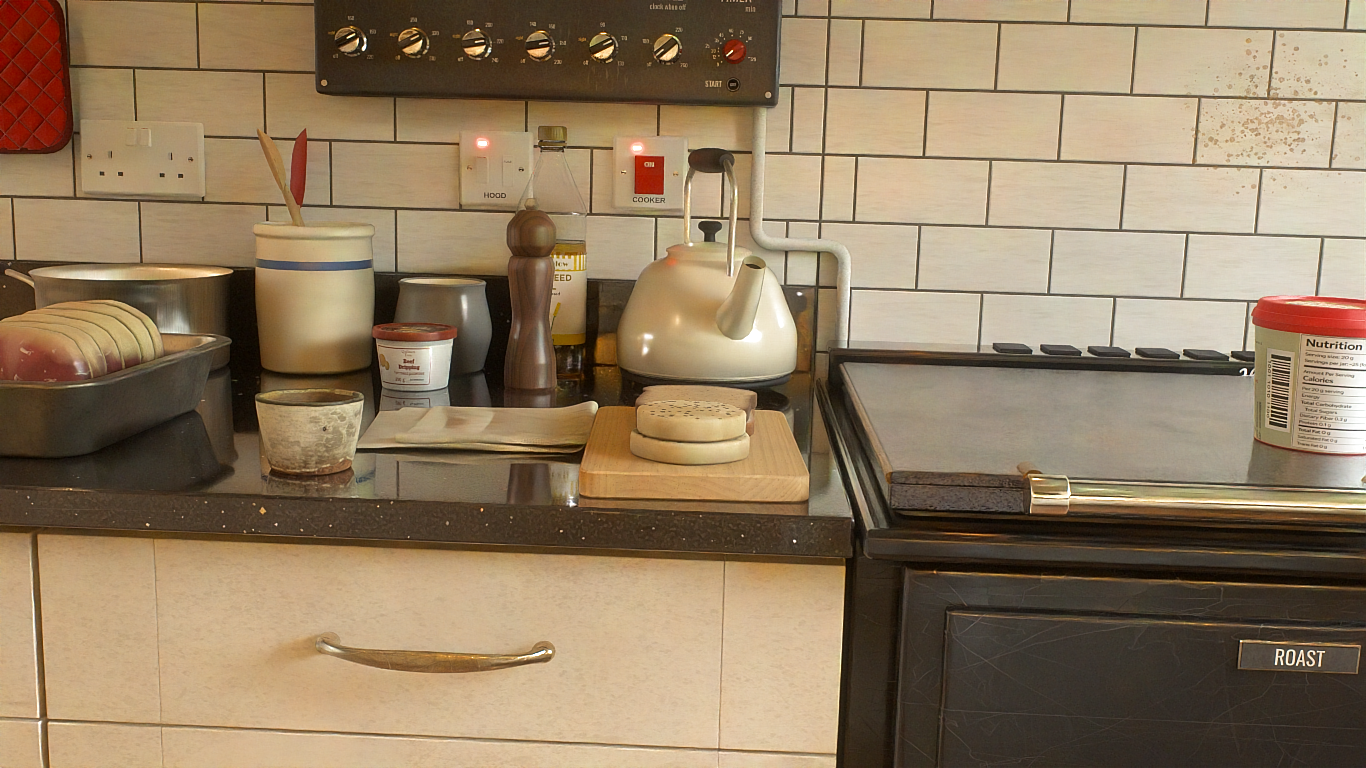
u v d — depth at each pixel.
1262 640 0.944
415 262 1.595
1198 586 0.948
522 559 0.982
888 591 0.996
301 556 0.988
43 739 1.026
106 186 1.586
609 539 0.955
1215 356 1.486
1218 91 1.526
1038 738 0.963
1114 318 1.574
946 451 1.017
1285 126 1.529
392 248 1.593
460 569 0.985
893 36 1.530
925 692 0.969
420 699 1.003
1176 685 0.952
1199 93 1.527
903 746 0.977
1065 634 0.949
